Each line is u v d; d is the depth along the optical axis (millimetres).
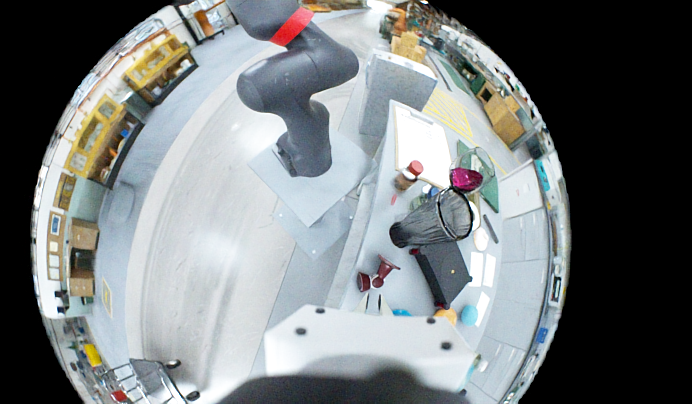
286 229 1270
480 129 1185
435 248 303
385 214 376
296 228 1263
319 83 204
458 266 287
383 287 355
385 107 928
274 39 135
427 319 66
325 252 1231
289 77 175
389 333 63
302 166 477
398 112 405
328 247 1221
